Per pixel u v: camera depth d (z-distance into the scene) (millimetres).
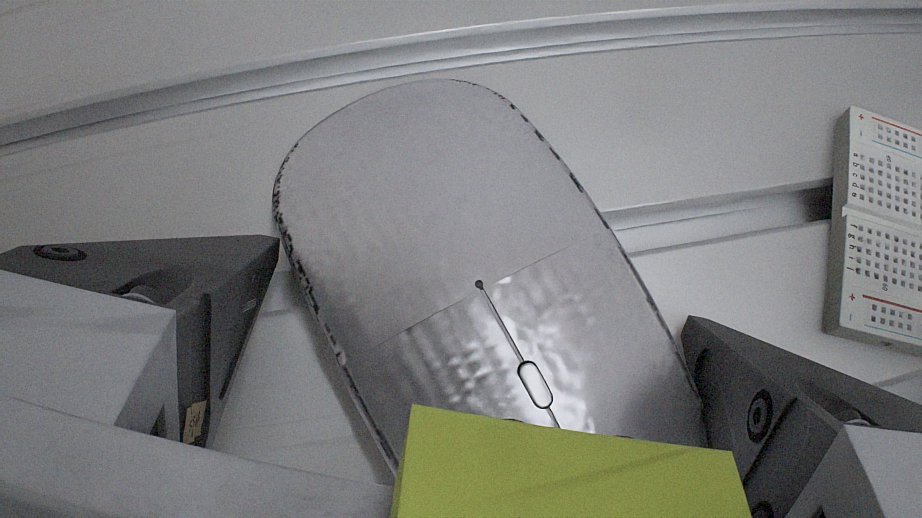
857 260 159
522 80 175
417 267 138
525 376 131
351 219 144
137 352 77
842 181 165
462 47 184
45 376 70
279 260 161
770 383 113
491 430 62
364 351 136
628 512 56
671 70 177
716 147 172
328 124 160
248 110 170
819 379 118
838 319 153
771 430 109
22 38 175
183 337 89
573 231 142
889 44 184
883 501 78
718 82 177
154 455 64
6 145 179
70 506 57
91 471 61
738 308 162
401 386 133
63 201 163
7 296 79
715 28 192
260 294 139
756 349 133
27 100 170
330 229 144
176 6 178
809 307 162
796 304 162
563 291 137
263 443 151
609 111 173
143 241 121
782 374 117
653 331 139
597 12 181
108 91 171
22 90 171
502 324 135
